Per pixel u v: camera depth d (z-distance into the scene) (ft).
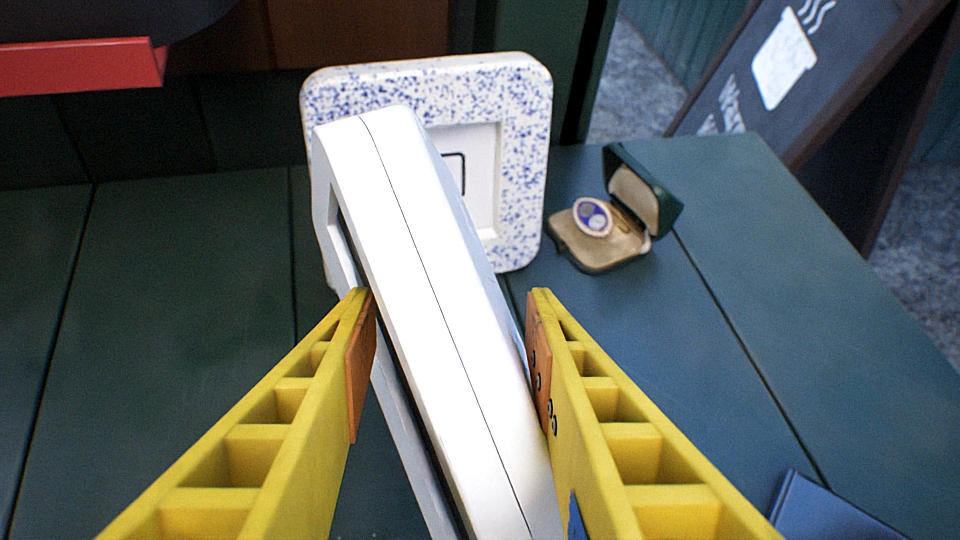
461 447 0.356
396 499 0.949
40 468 0.931
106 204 1.325
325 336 0.383
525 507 0.358
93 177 1.580
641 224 1.392
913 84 3.154
